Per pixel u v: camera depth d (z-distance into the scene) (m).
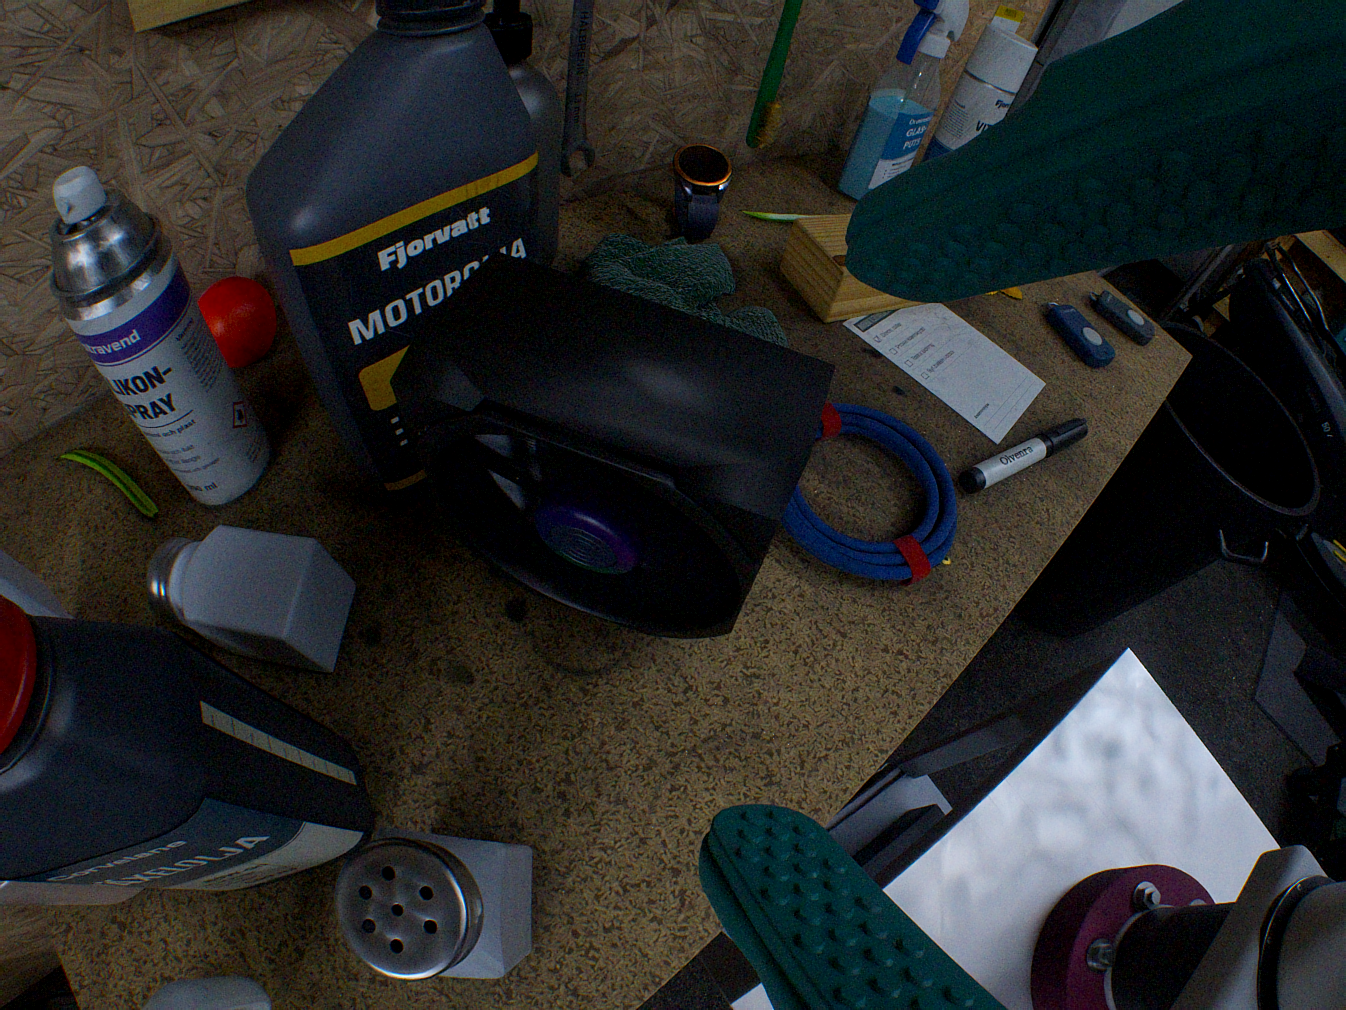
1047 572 1.322
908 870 0.366
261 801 0.099
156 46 0.123
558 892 0.186
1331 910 0.208
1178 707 1.454
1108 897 0.349
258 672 0.178
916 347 0.461
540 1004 0.156
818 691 0.278
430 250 0.177
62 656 0.051
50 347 0.146
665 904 0.199
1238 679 1.590
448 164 0.163
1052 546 0.388
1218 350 1.223
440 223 0.174
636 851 0.208
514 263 0.175
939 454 0.401
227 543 0.165
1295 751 1.496
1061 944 0.332
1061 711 0.513
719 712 0.256
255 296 0.233
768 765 0.249
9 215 0.097
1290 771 1.444
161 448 0.161
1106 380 0.538
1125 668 0.534
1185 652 1.580
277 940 0.122
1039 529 0.393
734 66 0.448
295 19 0.177
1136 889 0.356
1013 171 0.050
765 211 0.509
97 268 0.101
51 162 0.106
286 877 0.135
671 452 0.157
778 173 0.561
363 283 0.159
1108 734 0.484
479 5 0.142
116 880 0.063
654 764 0.232
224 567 0.159
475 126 0.165
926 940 0.055
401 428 0.215
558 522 0.183
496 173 0.183
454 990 0.146
